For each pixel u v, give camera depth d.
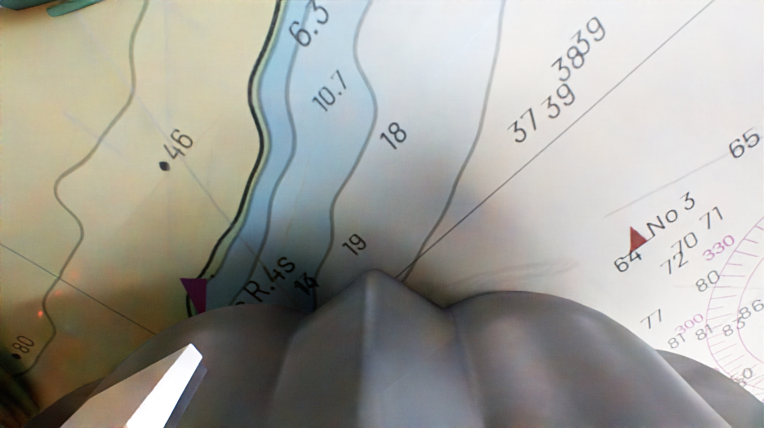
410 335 0.080
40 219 0.125
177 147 0.114
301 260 0.132
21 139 0.113
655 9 0.098
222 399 0.075
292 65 0.104
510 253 0.131
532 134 0.113
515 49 0.102
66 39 0.100
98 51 0.102
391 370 0.068
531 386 0.073
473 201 0.122
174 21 0.099
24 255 0.131
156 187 0.120
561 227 0.127
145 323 0.144
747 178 0.119
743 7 0.098
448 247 0.130
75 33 0.100
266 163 0.116
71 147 0.114
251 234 0.127
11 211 0.123
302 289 0.138
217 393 0.076
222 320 0.097
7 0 0.087
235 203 0.122
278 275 0.135
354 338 0.075
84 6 0.089
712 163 0.117
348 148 0.114
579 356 0.079
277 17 0.099
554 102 0.109
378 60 0.104
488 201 0.122
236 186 0.120
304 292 0.138
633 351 0.084
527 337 0.085
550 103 0.109
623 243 0.129
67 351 0.151
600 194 0.121
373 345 0.072
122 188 0.120
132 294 0.138
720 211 0.124
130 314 0.142
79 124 0.111
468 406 0.071
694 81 0.106
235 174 0.118
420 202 0.122
